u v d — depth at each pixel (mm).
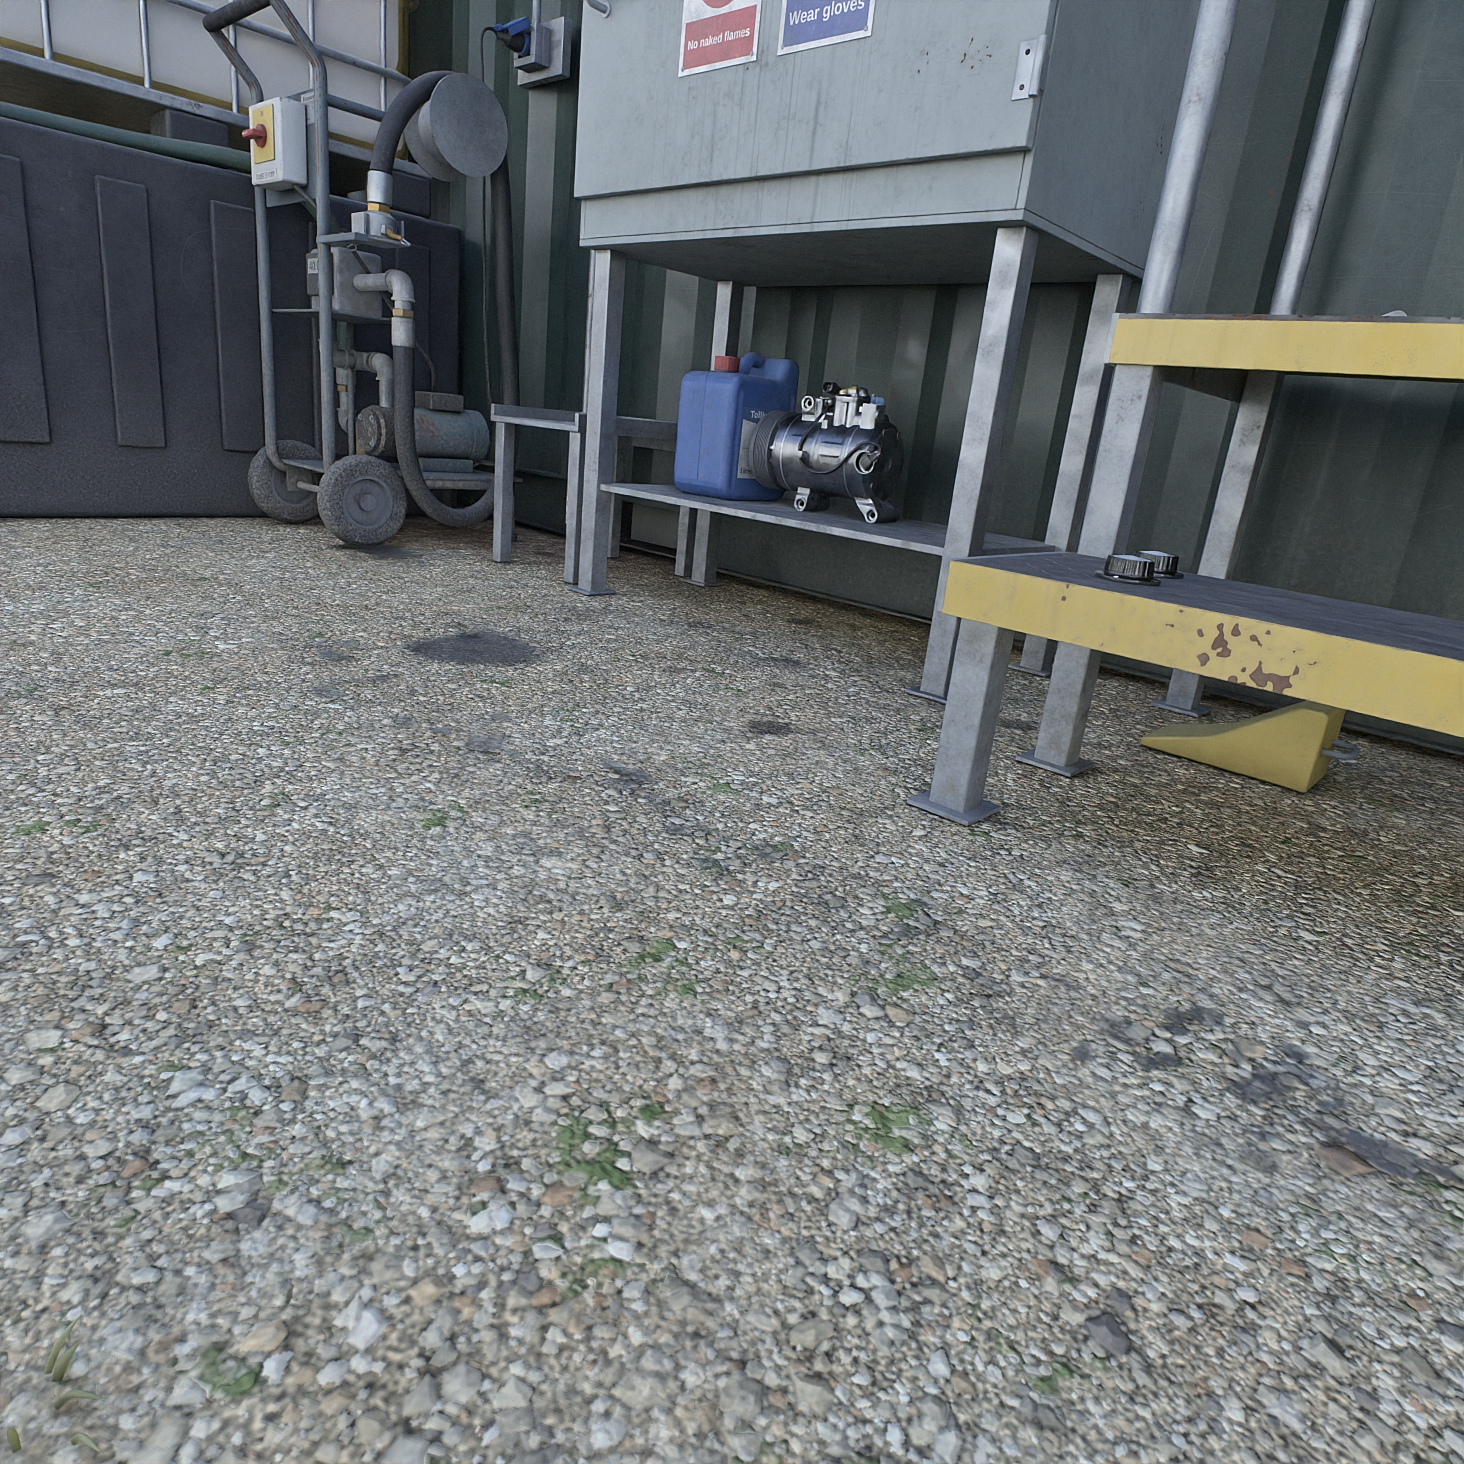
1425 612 1314
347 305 2070
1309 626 703
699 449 1719
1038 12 1076
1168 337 953
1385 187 1260
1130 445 1003
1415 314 1287
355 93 2420
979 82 1135
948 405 1743
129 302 2057
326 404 2005
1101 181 1259
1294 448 1380
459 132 1923
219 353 2215
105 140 2004
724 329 1937
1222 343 921
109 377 2079
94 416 2079
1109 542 1034
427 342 2573
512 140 2455
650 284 2203
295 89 2319
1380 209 1267
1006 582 837
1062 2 1080
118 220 2001
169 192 2062
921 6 1168
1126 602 769
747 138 1377
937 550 1341
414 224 2469
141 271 2056
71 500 2092
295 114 1883
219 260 2159
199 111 2158
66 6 1967
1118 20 1178
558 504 2627
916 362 1813
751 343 2031
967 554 1300
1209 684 1550
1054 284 1613
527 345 2561
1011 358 1237
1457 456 1271
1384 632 714
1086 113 1184
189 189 2088
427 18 2647
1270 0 1339
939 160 1204
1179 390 1501
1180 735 1218
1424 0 1202
